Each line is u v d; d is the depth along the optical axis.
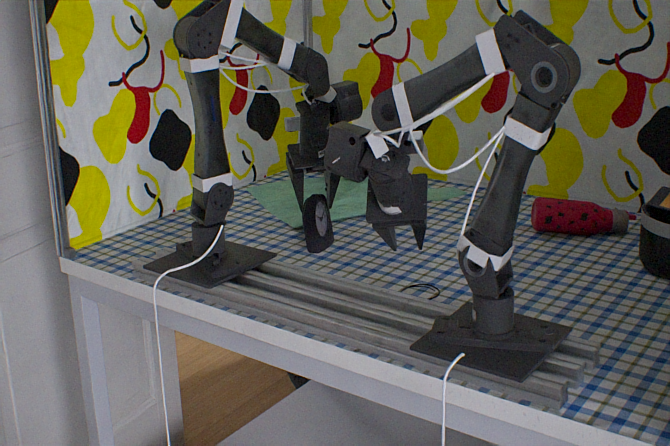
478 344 1.269
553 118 1.169
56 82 1.762
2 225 1.949
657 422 1.124
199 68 1.533
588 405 1.174
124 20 1.886
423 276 1.641
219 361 3.323
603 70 1.921
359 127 1.345
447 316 1.348
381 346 1.343
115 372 2.375
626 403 1.173
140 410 2.488
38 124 2.039
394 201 1.337
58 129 1.782
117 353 2.376
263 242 1.857
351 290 1.520
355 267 1.699
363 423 2.388
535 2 1.984
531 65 1.128
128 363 2.424
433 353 1.258
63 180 1.809
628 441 1.096
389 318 1.397
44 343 2.111
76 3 1.776
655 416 1.138
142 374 2.497
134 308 1.712
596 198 2.001
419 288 1.587
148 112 1.980
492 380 1.226
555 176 2.054
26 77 1.982
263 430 2.373
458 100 1.194
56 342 2.150
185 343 3.481
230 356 3.360
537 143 1.165
